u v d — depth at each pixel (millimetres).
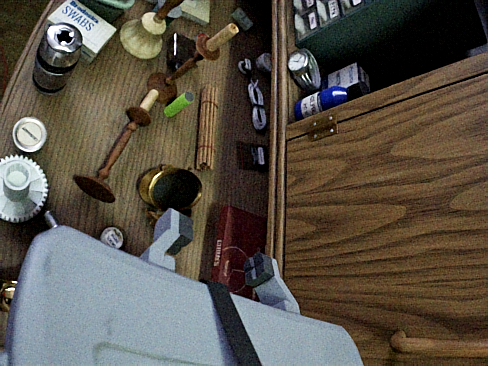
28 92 343
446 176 229
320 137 345
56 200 353
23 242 313
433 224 229
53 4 377
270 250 363
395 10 361
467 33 368
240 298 142
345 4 417
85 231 372
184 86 530
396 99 282
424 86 260
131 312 96
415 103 264
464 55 486
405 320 224
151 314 101
